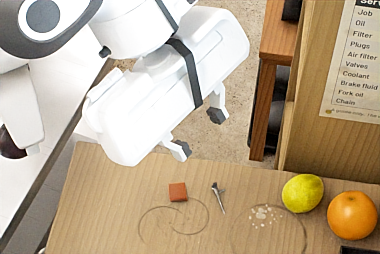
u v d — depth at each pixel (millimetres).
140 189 1294
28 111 1043
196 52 926
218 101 969
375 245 1245
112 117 872
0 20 777
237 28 945
